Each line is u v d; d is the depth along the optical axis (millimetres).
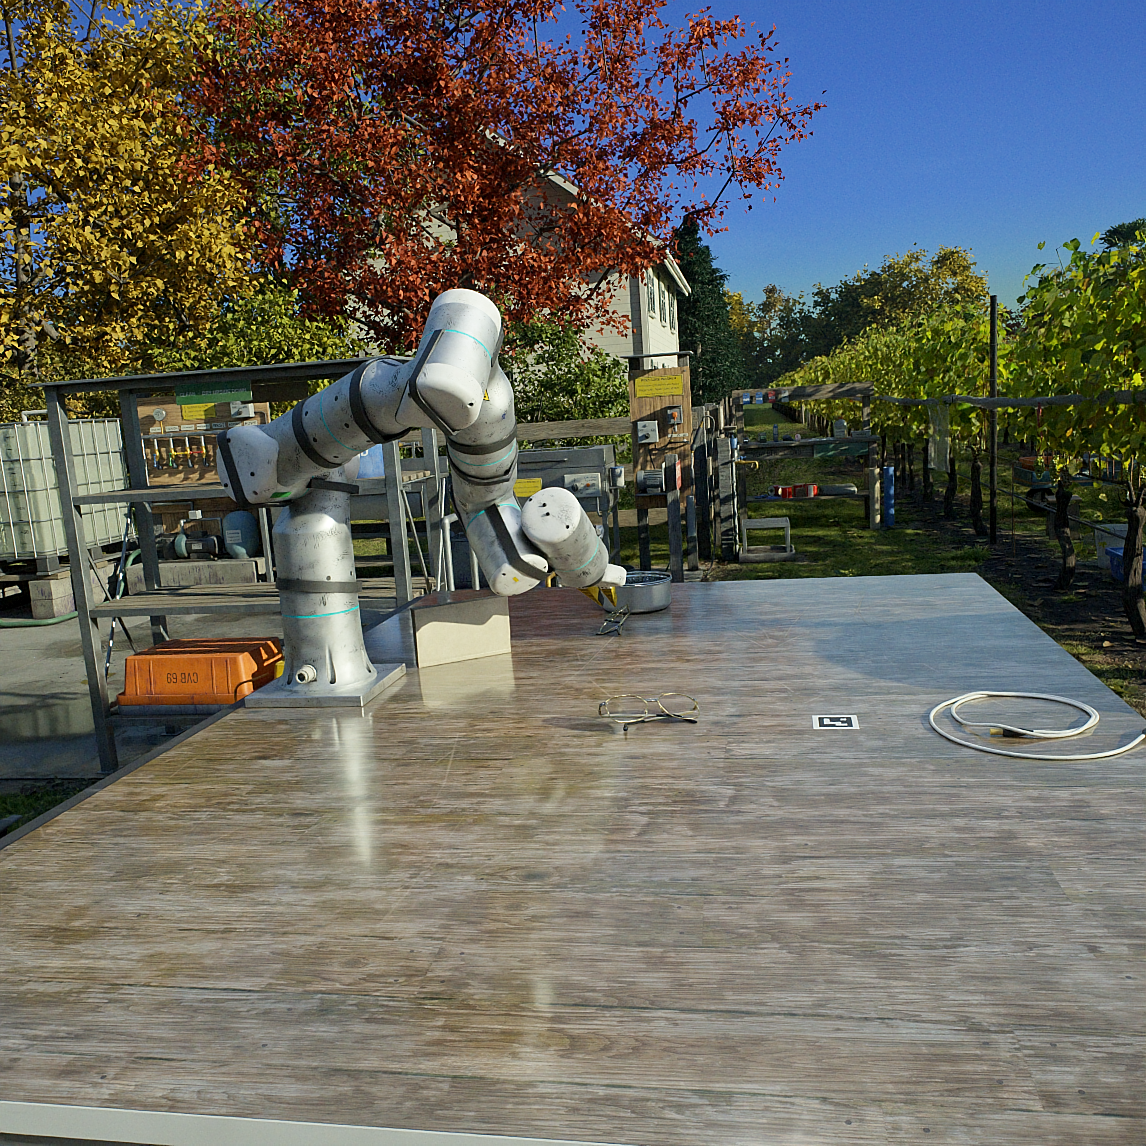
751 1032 714
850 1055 682
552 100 18040
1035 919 836
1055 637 5093
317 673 1630
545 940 856
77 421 8025
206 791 1265
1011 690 1450
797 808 1091
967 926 833
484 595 2486
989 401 6818
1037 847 963
